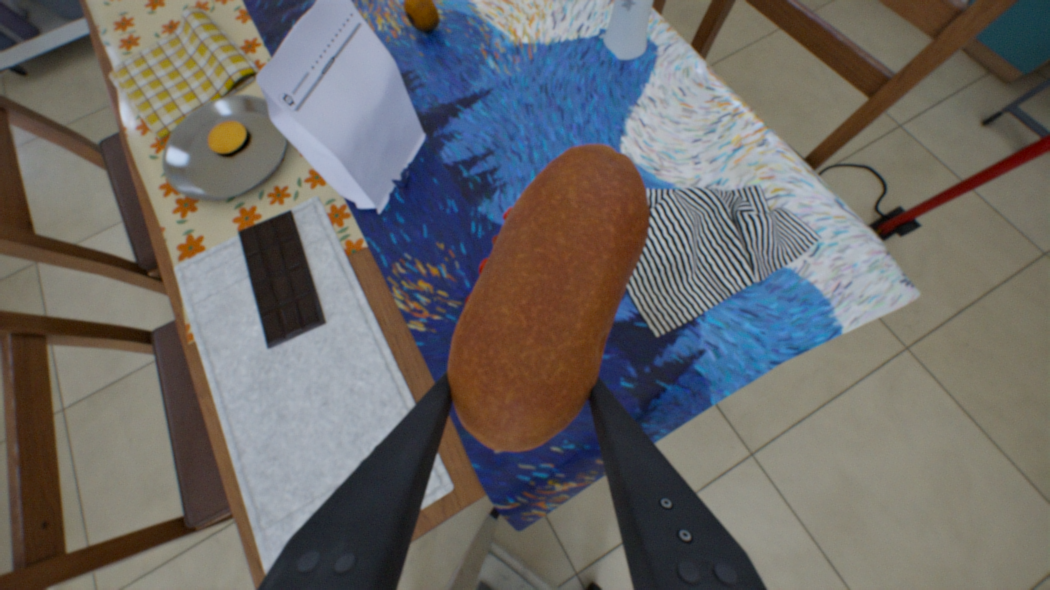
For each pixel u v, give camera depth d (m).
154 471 1.122
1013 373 1.090
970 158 1.300
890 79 0.650
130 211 0.867
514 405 0.132
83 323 0.682
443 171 0.500
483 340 0.135
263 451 0.405
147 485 1.111
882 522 0.997
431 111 0.530
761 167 0.476
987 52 1.383
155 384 1.200
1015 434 1.043
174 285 0.471
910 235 1.228
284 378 0.427
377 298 0.453
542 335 0.132
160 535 0.633
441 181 0.495
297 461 0.400
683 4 1.574
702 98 0.511
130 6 0.626
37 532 0.516
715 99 0.508
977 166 1.290
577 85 0.532
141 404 1.183
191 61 0.571
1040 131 1.229
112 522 1.086
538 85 0.535
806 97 1.407
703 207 0.441
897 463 1.036
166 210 0.503
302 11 0.600
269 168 0.515
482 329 0.137
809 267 0.434
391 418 0.409
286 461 0.401
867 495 1.017
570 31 0.560
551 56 0.549
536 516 0.420
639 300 0.435
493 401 0.133
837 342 1.139
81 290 1.312
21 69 1.607
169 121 0.540
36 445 0.557
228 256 0.476
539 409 0.134
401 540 0.090
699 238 0.438
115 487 1.114
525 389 0.131
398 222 0.480
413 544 1.033
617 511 0.105
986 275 1.178
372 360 0.429
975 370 1.097
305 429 0.410
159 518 1.083
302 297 0.449
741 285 0.417
